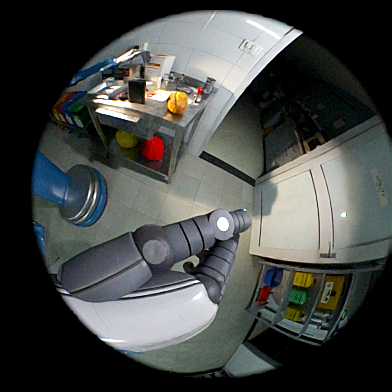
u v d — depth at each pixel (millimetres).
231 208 1363
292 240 832
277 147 1669
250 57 270
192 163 1285
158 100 360
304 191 859
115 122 359
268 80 2946
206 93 523
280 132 1684
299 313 490
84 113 348
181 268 911
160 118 348
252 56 259
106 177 775
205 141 1066
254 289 1179
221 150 1560
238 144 1792
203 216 73
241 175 1599
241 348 567
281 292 1013
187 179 1204
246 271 1211
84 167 469
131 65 206
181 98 328
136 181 938
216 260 66
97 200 582
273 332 984
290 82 2320
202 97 506
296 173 977
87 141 653
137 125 391
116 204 787
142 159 836
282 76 2437
